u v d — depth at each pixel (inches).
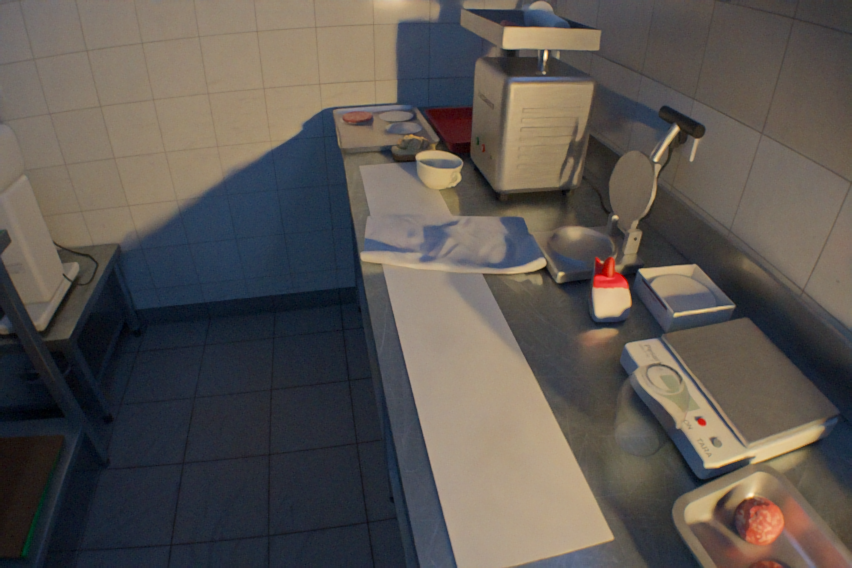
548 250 38.30
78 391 63.88
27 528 42.13
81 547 50.44
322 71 67.96
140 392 71.52
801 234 29.30
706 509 20.95
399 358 30.16
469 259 38.66
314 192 77.78
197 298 83.58
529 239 40.07
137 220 73.54
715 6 33.69
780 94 29.43
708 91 36.16
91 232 72.70
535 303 34.77
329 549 53.43
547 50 42.08
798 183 29.07
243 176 73.79
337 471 62.30
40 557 41.12
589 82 42.26
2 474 46.76
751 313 33.02
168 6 58.58
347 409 70.95
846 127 24.99
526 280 37.03
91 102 62.52
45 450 50.15
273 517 56.39
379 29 66.43
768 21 29.21
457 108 67.28
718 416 24.29
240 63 64.84
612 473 23.46
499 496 22.45
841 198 26.00
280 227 79.79
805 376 25.78
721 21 33.42
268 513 56.79
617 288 32.59
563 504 22.03
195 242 77.86
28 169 64.95
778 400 24.40
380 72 69.78
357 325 86.27
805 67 27.10
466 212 45.64
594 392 27.96
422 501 22.31
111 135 65.68
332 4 63.29
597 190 48.62
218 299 84.61
